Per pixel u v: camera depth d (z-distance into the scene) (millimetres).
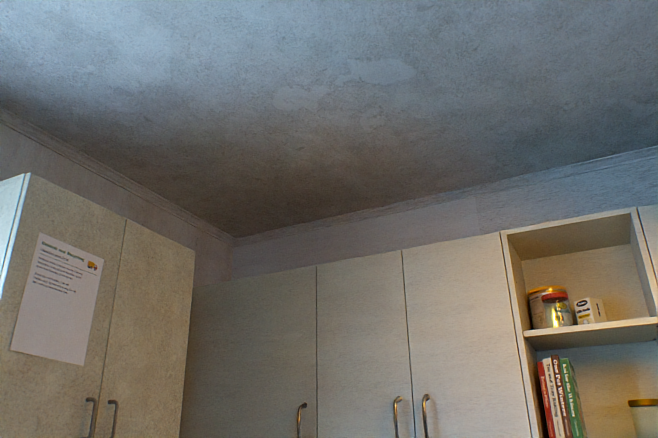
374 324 1888
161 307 1729
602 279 1882
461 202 2259
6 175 1703
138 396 1575
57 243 1431
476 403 1646
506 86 1644
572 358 1835
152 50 1480
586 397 1775
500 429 1590
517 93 1676
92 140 1882
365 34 1437
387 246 2340
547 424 1584
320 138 1891
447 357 1735
